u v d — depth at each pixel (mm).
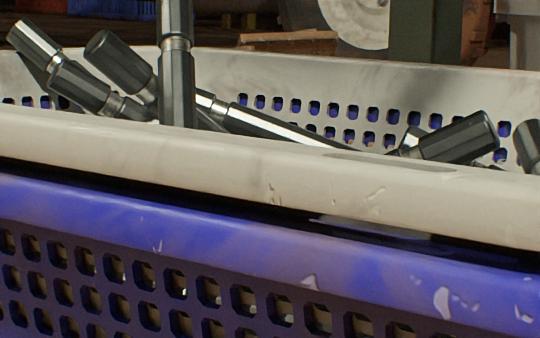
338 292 247
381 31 2721
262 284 283
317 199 247
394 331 265
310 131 524
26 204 308
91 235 294
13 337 358
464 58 2580
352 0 2757
